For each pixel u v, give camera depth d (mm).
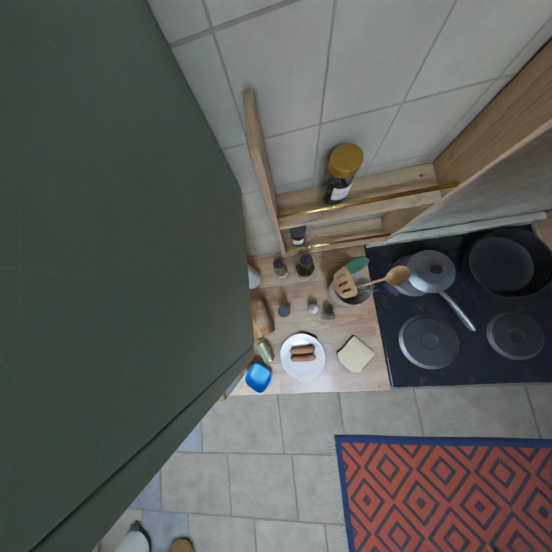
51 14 66
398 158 294
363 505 1354
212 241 177
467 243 667
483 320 629
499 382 599
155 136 114
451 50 167
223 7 130
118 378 73
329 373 686
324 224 519
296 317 734
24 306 50
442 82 192
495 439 1273
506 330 608
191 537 1535
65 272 60
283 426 1523
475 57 174
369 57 166
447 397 1355
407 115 224
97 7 85
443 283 578
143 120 105
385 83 188
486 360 613
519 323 604
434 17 146
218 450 1588
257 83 176
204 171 179
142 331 86
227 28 140
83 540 57
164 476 1640
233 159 261
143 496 1649
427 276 585
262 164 187
